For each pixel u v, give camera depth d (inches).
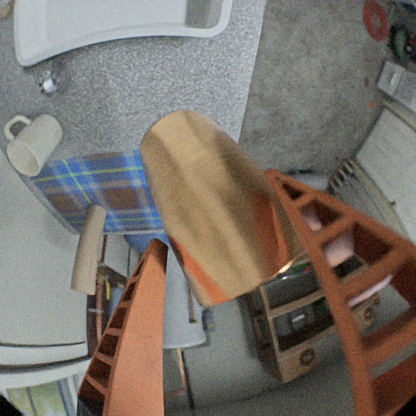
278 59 33.50
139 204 17.66
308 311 47.24
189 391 29.47
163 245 3.44
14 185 9.79
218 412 24.44
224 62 8.22
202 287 2.45
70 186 13.52
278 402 23.59
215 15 4.96
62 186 13.23
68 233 20.04
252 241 2.24
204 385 36.53
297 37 27.62
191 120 3.55
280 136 55.49
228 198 2.56
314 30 24.93
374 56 25.95
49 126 7.57
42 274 12.36
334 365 32.27
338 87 39.34
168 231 3.13
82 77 6.84
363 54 26.95
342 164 72.38
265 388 34.63
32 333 6.72
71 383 7.35
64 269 17.18
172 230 2.96
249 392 33.89
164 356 43.90
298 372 30.67
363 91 39.08
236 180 2.72
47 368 5.05
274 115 48.35
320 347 44.85
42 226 14.27
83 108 8.49
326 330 37.83
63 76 5.91
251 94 42.03
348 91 40.11
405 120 31.54
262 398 29.09
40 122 6.90
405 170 38.65
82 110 8.57
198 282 2.51
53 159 10.67
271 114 47.98
